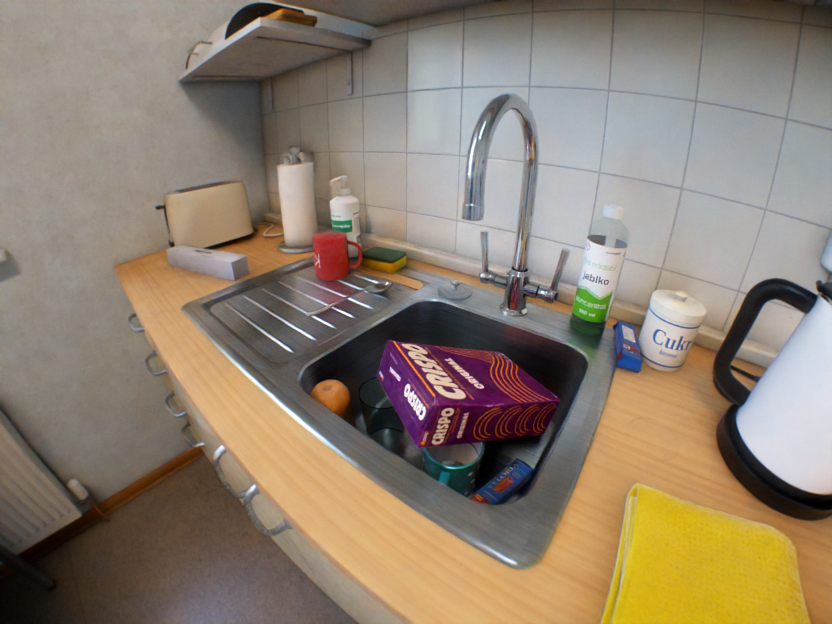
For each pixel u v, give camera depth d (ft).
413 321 2.129
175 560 2.650
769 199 1.236
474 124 2.146
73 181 2.183
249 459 1.016
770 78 1.020
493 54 1.862
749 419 0.892
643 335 1.533
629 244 1.828
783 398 0.759
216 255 2.427
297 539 1.538
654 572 0.599
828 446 0.600
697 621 0.469
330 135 2.996
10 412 2.001
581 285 1.693
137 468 3.303
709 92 1.242
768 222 1.275
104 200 2.485
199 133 3.075
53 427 2.390
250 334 1.746
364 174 2.919
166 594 2.292
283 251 2.914
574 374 1.666
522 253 1.807
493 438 1.339
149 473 3.445
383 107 2.526
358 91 2.608
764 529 0.611
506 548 0.767
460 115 2.178
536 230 2.176
